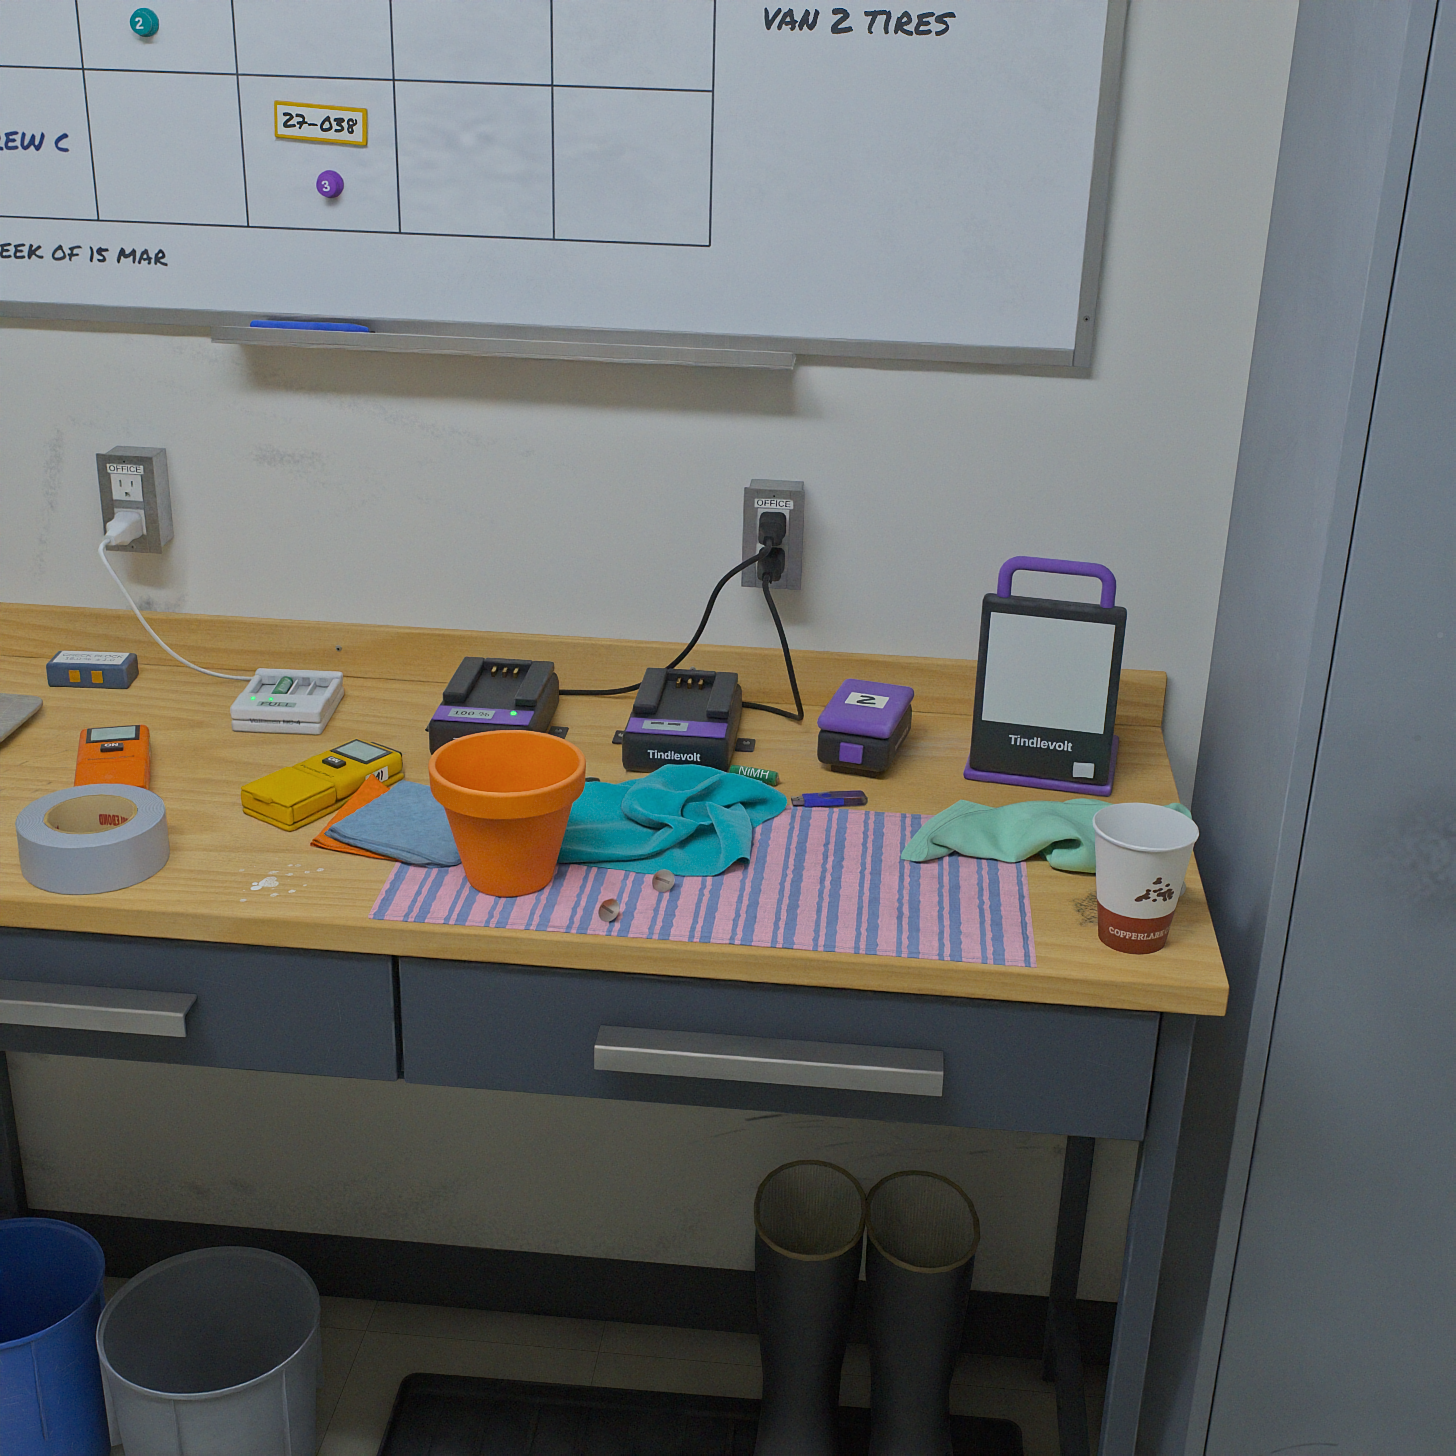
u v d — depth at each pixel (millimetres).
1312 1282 1859
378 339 1977
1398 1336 1873
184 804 1884
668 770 1922
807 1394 2168
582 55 1903
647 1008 1691
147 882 1738
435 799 1873
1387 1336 1875
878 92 1889
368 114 1947
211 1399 2039
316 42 1924
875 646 2131
